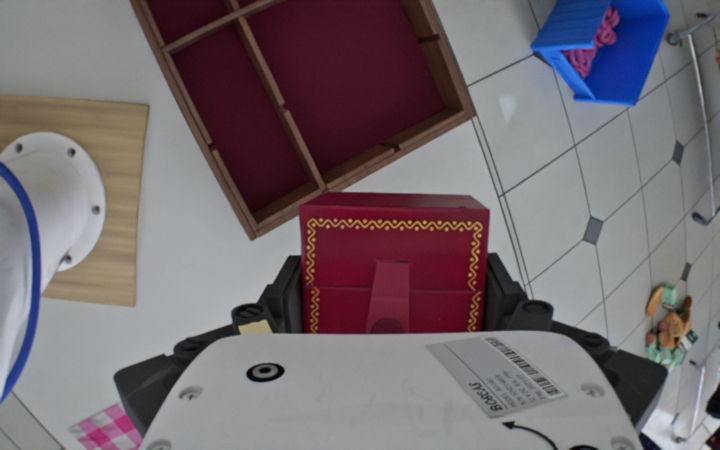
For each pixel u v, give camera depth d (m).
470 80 1.437
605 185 1.782
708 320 2.615
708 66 1.987
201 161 0.400
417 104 0.455
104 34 0.340
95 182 0.350
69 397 0.394
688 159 2.032
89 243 0.359
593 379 0.084
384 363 0.096
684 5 1.812
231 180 0.373
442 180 0.491
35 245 0.192
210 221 0.415
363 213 0.158
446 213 0.154
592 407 0.075
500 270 0.157
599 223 1.816
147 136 0.377
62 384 0.388
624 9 1.514
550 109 1.582
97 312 0.391
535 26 1.484
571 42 1.297
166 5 0.350
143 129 0.366
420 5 0.397
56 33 0.322
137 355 0.414
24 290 0.184
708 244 2.335
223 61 0.381
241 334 0.126
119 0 0.337
